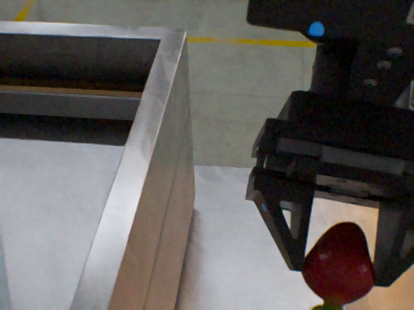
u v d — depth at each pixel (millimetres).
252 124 2189
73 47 555
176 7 2884
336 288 285
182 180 581
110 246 357
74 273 445
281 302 608
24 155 548
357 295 288
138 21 2793
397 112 285
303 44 2592
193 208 711
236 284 627
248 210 705
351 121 284
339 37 202
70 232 476
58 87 558
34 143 560
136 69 563
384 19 194
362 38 198
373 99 282
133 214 376
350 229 301
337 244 292
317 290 293
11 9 2925
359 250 290
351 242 293
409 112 285
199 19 2788
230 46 2600
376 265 303
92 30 550
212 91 2353
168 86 479
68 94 551
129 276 372
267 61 2501
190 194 651
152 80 486
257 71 2448
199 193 729
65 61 568
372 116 284
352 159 279
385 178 274
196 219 697
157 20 2794
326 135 278
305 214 296
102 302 327
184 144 578
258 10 200
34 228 480
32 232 477
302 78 2400
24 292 434
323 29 199
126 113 556
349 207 704
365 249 295
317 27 198
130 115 557
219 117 2227
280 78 2405
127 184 396
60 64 571
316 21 198
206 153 2077
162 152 460
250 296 615
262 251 659
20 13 2890
